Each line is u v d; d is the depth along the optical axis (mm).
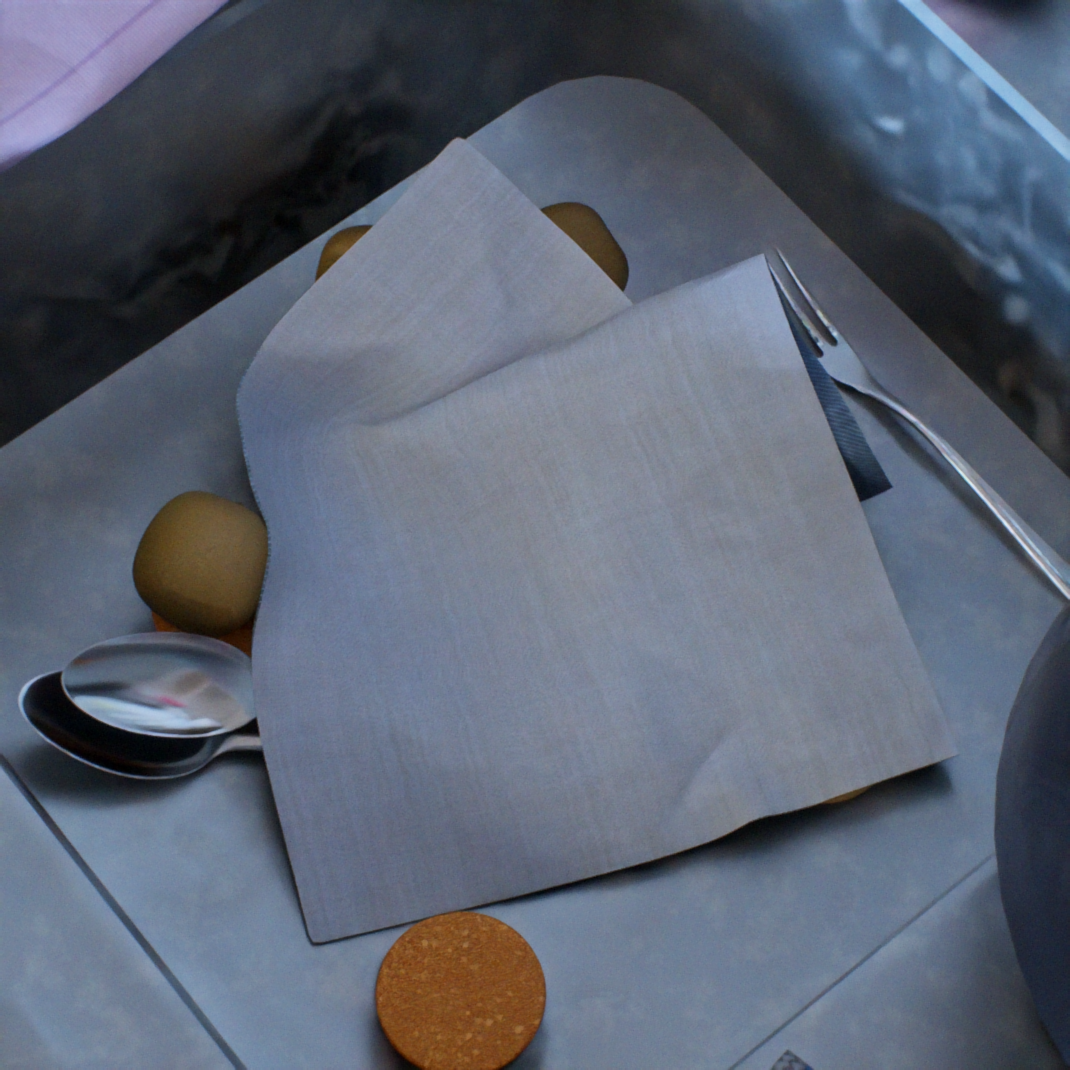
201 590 951
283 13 959
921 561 1017
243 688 977
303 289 1060
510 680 975
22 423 1022
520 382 992
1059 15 942
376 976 944
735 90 1073
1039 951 723
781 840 968
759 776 963
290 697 961
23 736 976
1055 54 935
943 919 801
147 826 966
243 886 957
